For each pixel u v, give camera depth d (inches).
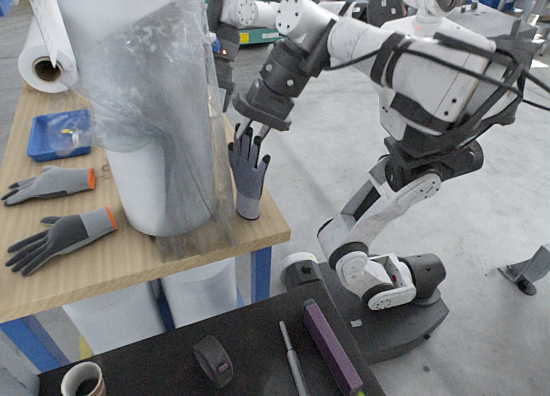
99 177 38.52
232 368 24.00
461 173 43.13
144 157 26.71
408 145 36.58
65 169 36.30
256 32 156.42
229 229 33.90
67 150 39.81
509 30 30.58
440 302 62.05
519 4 167.19
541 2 158.37
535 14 161.73
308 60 24.27
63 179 35.31
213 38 33.93
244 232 33.72
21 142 42.58
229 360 23.42
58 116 45.44
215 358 22.98
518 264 73.66
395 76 19.08
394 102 19.80
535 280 69.84
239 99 27.04
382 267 59.09
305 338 27.08
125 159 27.06
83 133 44.42
